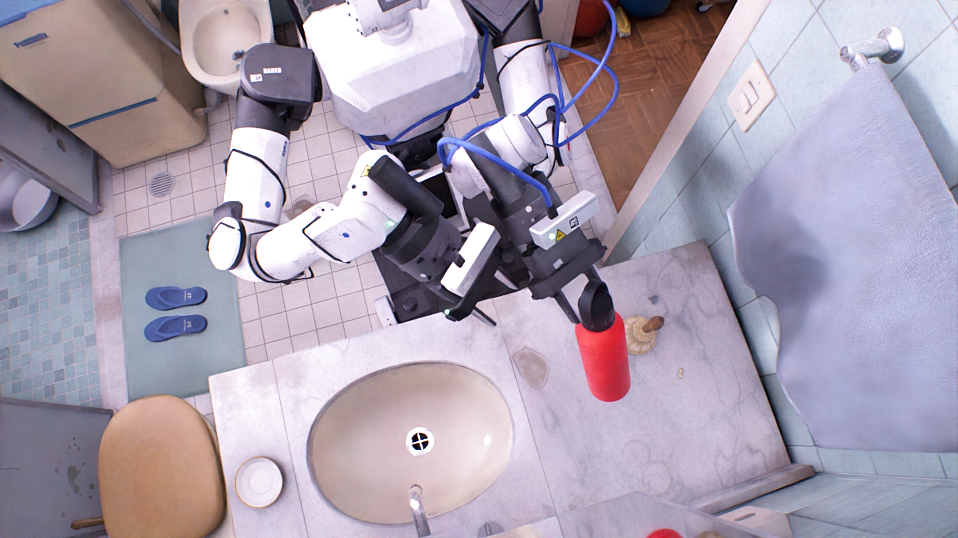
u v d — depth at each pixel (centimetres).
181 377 190.8
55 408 155.5
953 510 55.1
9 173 208.1
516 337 109.8
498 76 94.2
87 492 159.5
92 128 187.6
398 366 108.9
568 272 73.3
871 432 69.8
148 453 141.6
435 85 88.8
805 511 76.6
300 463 103.2
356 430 119.1
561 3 193.6
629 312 111.1
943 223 51.2
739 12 84.4
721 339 109.3
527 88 91.9
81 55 155.2
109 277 201.5
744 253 88.5
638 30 232.1
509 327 110.4
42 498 139.7
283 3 224.4
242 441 104.4
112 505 137.8
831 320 74.3
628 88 223.6
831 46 67.9
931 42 53.2
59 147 190.6
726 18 234.4
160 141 207.3
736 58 89.5
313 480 102.7
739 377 107.1
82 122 182.6
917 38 54.6
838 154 63.6
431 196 65.2
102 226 207.2
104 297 198.8
